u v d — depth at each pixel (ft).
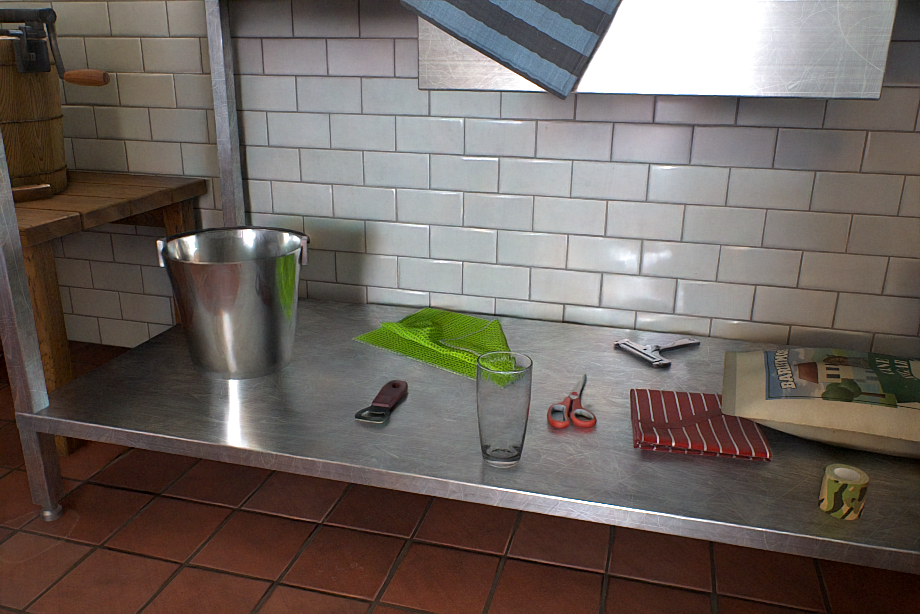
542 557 3.945
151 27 5.659
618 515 3.232
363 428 3.861
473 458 3.587
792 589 3.727
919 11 4.353
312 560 3.910
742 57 2.506
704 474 3.468
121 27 5.724
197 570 3.828
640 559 3.940
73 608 3.558
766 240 4.953
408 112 5.335
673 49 2.554
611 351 4.880
